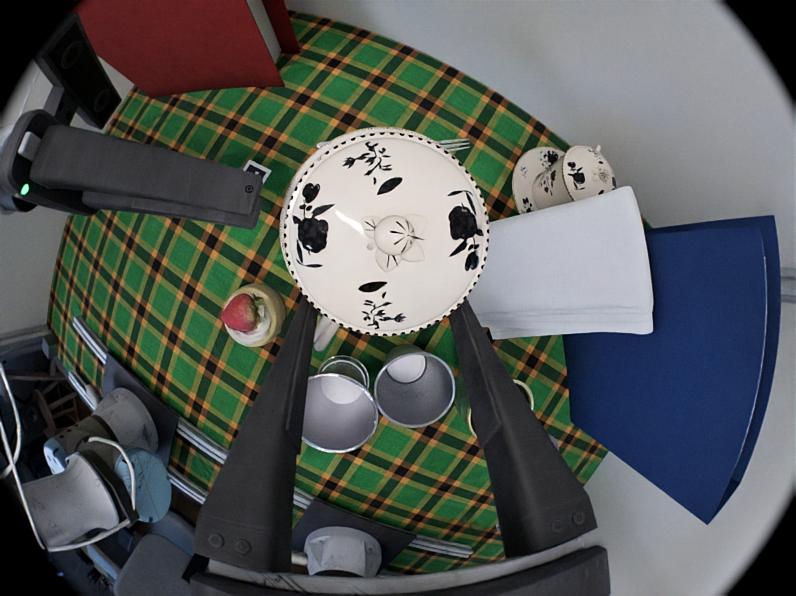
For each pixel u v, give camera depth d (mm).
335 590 51
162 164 90
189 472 379
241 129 349
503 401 98
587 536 348
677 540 182
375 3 280
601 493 391
